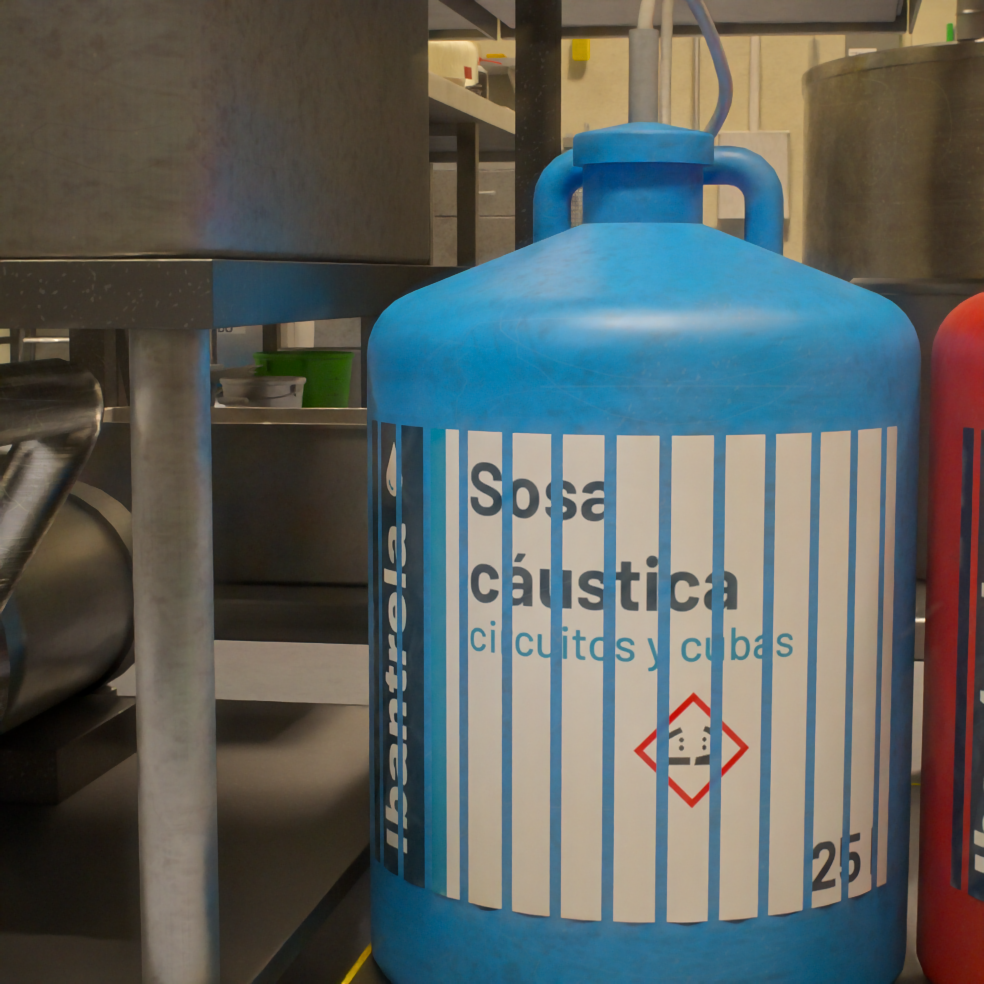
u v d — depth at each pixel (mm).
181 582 901
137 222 927
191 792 912
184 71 929
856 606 977
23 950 988
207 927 924
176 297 872
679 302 941
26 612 1228
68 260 878
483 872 979
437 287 1025
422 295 1019
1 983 941
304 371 5341
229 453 1720
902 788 1034
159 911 917
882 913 1018
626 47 7787
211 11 938
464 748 980
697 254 996
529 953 971
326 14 1128
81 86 920
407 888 1022
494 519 957
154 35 920
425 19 1394
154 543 898
